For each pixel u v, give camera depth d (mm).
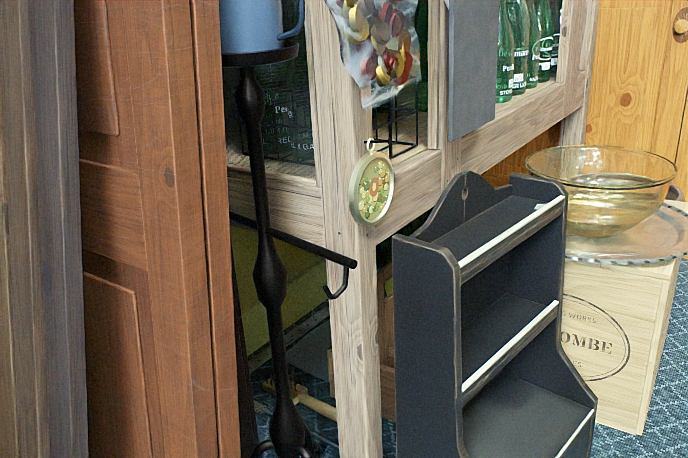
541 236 800
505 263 843
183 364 559
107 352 645
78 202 519
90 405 700
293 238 622
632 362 883
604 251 884
